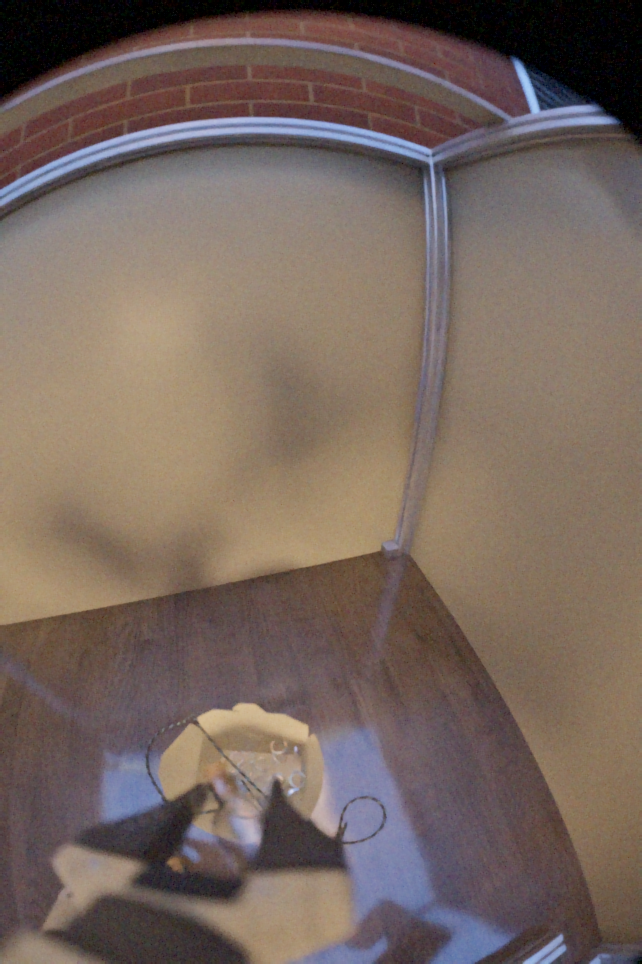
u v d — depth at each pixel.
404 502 0.556
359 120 0.154
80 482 0.386
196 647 0.489
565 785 0.219
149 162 0.127
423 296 0.321
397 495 0.556
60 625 0.518
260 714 0.296
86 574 0.494
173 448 0.401
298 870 0.064
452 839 0.237
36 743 0.327
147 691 0.425
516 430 0.288
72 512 0.412
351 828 0.273
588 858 0.124
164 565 0.529
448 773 0.309
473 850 0.217
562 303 0.155
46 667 0.441
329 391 0.401
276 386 0.381
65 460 0.357
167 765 0.250
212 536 0.516
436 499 0.496
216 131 0.104
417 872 0.213
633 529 0.162
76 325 0.249
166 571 0.539
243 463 0.445
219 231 0.225
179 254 0.233
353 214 0.230
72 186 0.111
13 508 0.368
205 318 0.298
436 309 0.313
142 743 0.359
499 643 0.383
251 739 0.330
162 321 0.286
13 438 0.304
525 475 0.293
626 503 0.166
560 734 0.250
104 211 0.159
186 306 0.282
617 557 0.184
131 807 0.284
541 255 0.142
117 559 0.493
